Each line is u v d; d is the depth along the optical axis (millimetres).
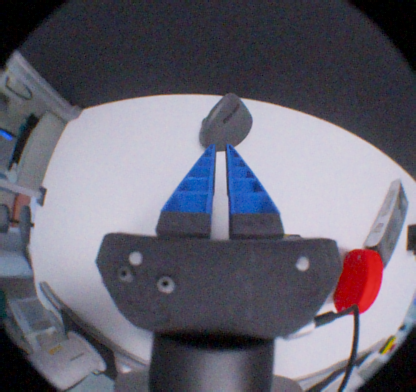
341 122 205
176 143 245
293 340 148
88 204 243
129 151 255
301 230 192
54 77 156
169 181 231
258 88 218
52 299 177
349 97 141
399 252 131
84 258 220
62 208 253
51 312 188
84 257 220
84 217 238
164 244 60
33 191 236
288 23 77
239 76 203
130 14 77
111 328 183
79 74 184
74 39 80
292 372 119
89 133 291
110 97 287
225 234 205
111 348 156
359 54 54
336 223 185
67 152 293
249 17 88
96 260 55
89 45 114
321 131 222
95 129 290
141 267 52
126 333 179
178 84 246
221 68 194
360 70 78
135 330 180
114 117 288
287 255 53
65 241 234
